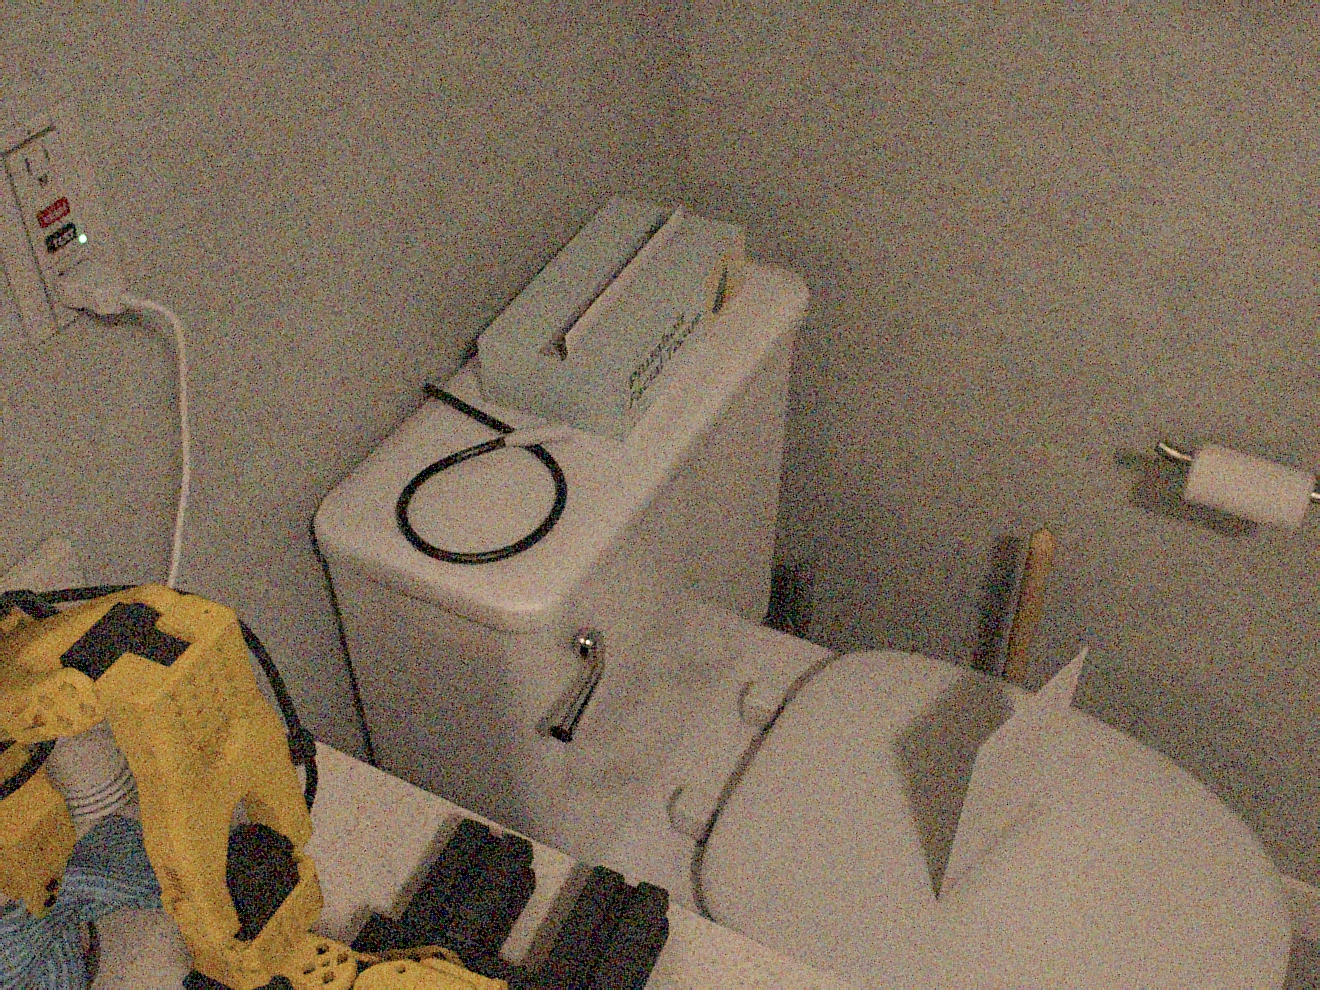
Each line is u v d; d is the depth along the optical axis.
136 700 0.505
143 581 0.961
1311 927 1.712
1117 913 1.218
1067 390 1.451
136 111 0.831
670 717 1.350
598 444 1.121
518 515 1.062
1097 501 1.512
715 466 1.236
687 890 1.292
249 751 0.565
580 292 1.165
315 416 1.072
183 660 0.518
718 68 1.424
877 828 1.280
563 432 1.101
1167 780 1.321
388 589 1.065
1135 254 1.334
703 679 1.404
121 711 0.513
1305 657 1.504
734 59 1.410
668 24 1.371
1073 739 1.354
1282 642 1.506
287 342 1.017
